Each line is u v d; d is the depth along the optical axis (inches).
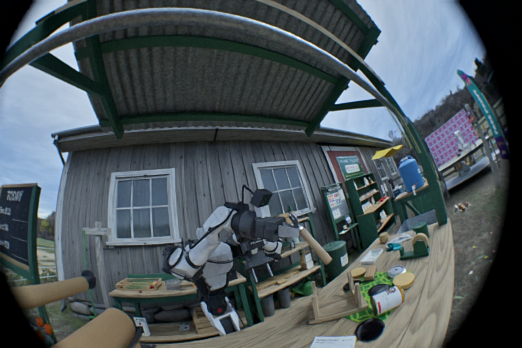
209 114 42.43
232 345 12.15
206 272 25.81
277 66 35.39
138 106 32.87
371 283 15.73
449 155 68.42
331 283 23.21
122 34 17.25
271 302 53.72
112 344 4.50
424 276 7.87
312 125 56.14
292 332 12.91
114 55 19.90
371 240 89.73
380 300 9.03
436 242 11.15
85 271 8.47
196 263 16.98
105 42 15.77
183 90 34.99
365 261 23.84
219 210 18.86
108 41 16.12
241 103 44.25
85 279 7.44
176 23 5.46
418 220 32.74
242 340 13.16
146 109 35.13
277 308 56.39
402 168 42.55
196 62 29.81
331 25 25.82
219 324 21.80
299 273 65.12
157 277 53.82
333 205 103.69
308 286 62.28
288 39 7.66
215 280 26.71
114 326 7.01
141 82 28.39
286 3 21.24
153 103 34.73
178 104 37.37
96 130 64.35
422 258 11.40
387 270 16.29
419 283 7.67
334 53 33.36
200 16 5.48
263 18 23.75
